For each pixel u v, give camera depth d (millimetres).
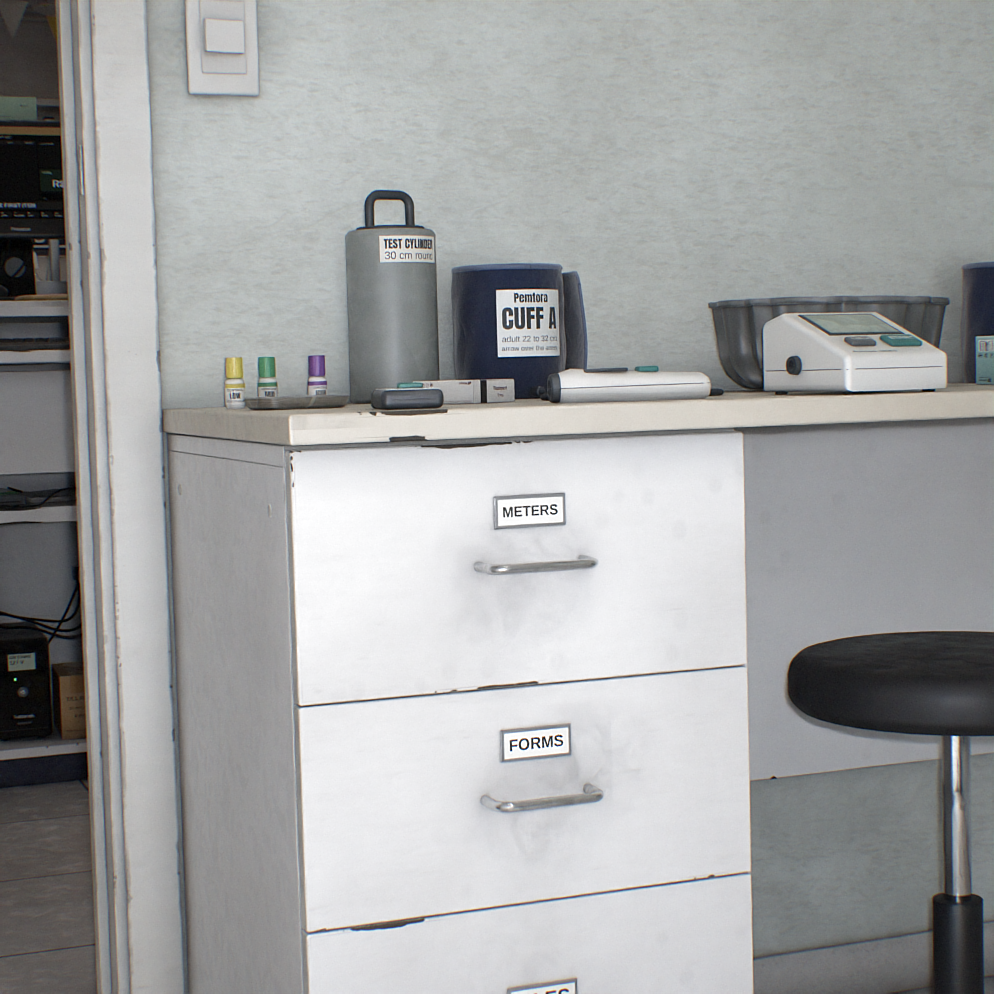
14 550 4071
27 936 2703
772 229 2251
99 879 2038
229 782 1802
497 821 1621
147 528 1986
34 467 3638
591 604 1642
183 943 2036
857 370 1710
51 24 9881
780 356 1799
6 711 3738
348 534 1559
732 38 2218
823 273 2279
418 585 1583
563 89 2144
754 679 2217
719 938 1706
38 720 3760
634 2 2170
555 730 1634
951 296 2347
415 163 2084
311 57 2035
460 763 1606
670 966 1689
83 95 1949
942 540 2302
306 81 2035
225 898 1843
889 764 2292
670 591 1670
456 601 1596
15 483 4064
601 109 2162
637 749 1666
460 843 1609
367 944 1584
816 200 2270
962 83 2336
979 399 1751
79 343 2000
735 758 1702
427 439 1557
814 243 2272
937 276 2338
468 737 1607
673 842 1684
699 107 2207
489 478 1601
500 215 2124
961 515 2310
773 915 2301
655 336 2202
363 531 1563
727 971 1711
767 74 2237
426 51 2082
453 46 2093
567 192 2152
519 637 1619
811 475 2230
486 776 1615
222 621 1795
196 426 1836
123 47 1950
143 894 2005
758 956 2297
